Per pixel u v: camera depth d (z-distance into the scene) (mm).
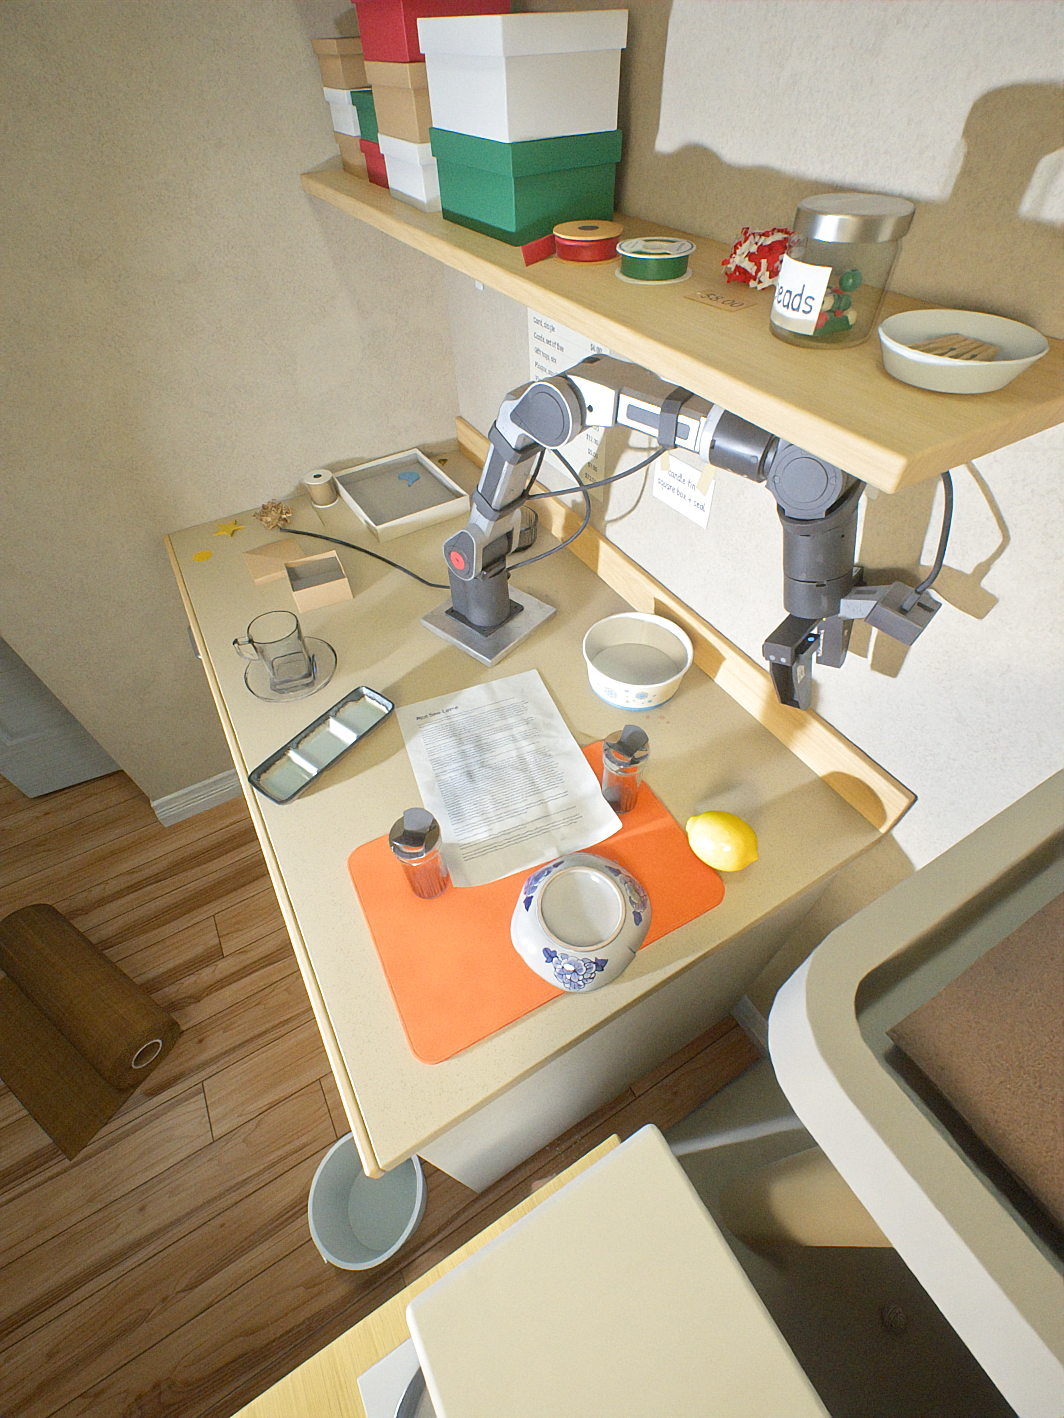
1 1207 1105
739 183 553
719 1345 330
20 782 1627
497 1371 326
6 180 790
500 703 850
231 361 1038
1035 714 512
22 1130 1182
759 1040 1212
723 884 663
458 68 558
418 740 811
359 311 1085
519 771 769
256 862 1545
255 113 863
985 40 378
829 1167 639
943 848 651
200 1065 1247
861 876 781
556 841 701
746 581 749
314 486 1177
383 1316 596
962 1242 225
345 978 613
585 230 547
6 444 960
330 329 1081
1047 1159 250
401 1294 606
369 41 665
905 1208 251
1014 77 373
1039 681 499
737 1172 1083
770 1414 313
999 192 400
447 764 783
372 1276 1030
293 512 1159
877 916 305
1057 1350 206
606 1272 350
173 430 1060
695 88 554
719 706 836
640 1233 361
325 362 1110
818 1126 290
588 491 979
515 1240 360
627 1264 352
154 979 1362
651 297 484
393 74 649
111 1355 978
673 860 683
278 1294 1019
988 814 588
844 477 459
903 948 334
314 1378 570
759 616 754
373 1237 1060
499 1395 320
